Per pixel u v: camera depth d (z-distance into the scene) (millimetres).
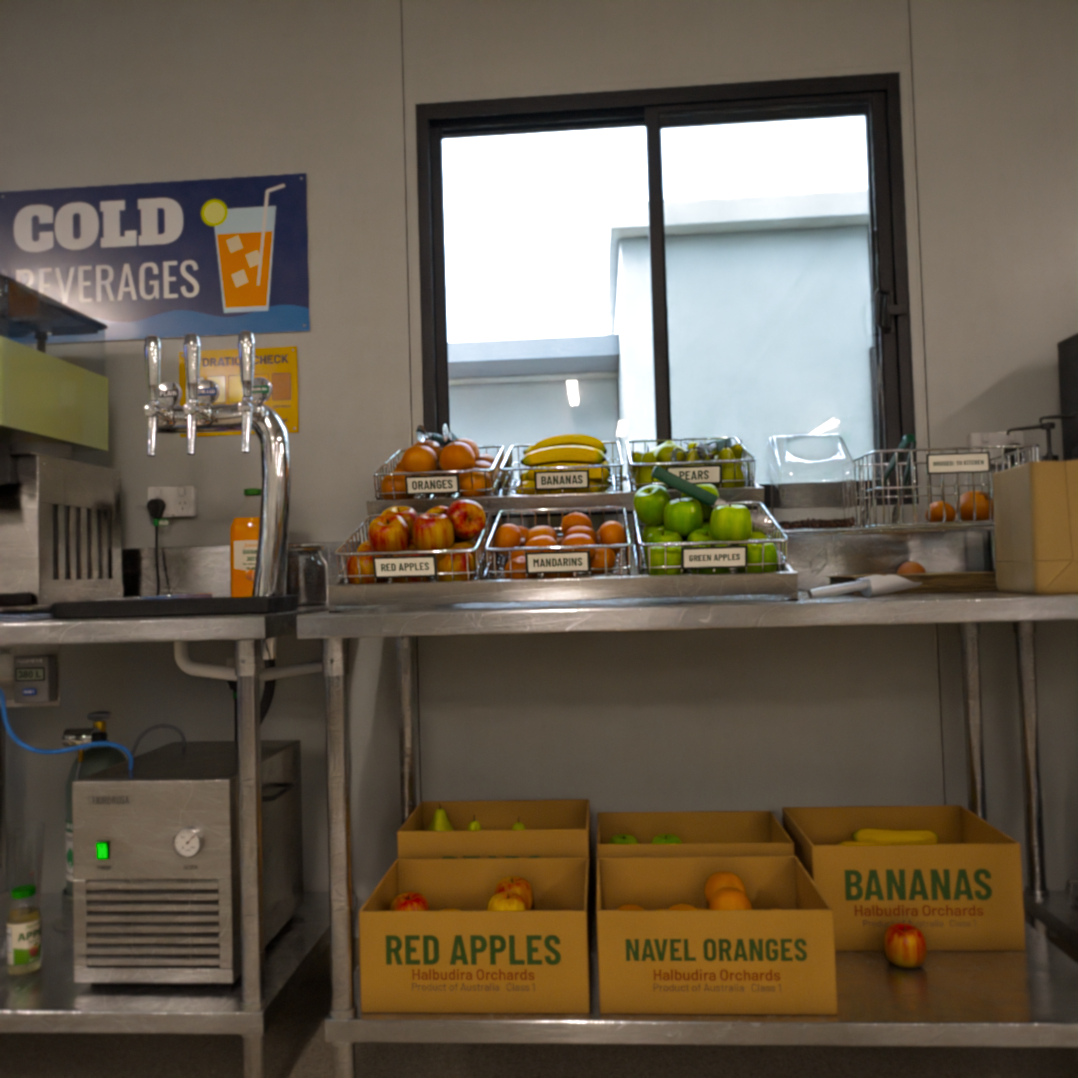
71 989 1683
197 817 1672
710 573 1549
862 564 2098
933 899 1742
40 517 1878
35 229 2307
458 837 1861
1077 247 2129
